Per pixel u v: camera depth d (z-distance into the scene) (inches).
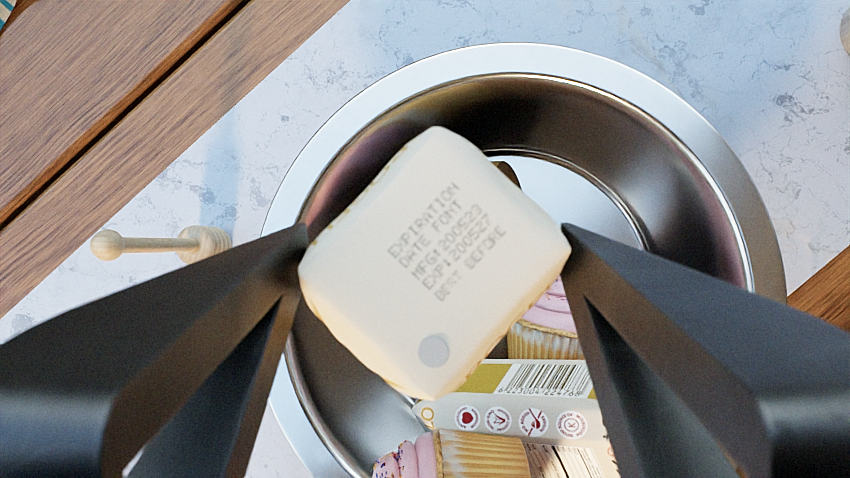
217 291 4.07
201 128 15.00
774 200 13.72
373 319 4.97
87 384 2.95
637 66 14.07
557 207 14.13
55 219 15.28
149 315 3.68
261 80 14.89
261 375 4.78
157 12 15.14
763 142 13.77
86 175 15.22
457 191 5.08
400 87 11.27
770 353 3.20
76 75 15.30
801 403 2.82
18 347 3.25
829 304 13.78
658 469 4.20
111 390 2.92
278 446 14.64
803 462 2.76
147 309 3.76
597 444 9.69
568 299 5.52
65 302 15.22
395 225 5.07
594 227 14.05
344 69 14.70
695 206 11.43
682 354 3.51
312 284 4.99
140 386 3.09
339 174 11.69
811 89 13.70
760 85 13.81
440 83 11.20
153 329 3.51
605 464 9.84
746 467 2.95
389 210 5.09
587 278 5.00
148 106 15.11
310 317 12.19
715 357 3.18
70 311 3.69
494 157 14.29
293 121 14.78
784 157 13.73
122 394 2.94
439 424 11.50
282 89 14.83
